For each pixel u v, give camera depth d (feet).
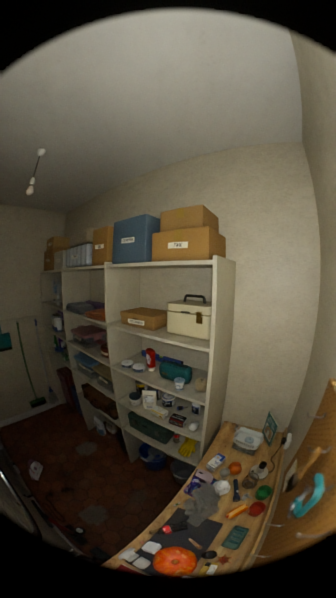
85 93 1.475
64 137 2.466
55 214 6.845
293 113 1.793
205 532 1.032
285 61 0.742
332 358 1.677
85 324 6.148
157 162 4.113
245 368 3.665
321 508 0.343
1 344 4.785
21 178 3.418
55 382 7.058
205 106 2.101
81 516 1.846
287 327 3.184
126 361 4.289
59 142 2.573
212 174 3.681
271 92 1.472
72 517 1.683
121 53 0.839
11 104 0.934
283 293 3.195
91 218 6.103
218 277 2.720
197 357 4.253
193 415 3.858
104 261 4.195
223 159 3.497
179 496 1.827
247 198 3.364
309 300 2.936
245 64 1.029
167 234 3.182
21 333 5.818
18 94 0.822
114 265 3.785
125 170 4.404
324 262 2.481
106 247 4.130
